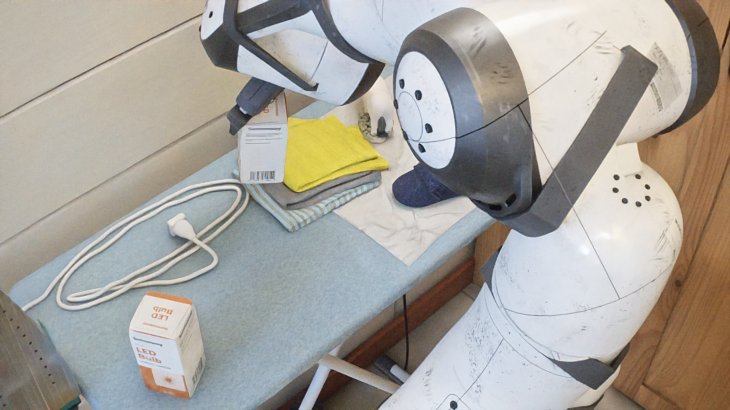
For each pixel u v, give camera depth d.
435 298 2.230
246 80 1.352
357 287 1.164
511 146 0.479
